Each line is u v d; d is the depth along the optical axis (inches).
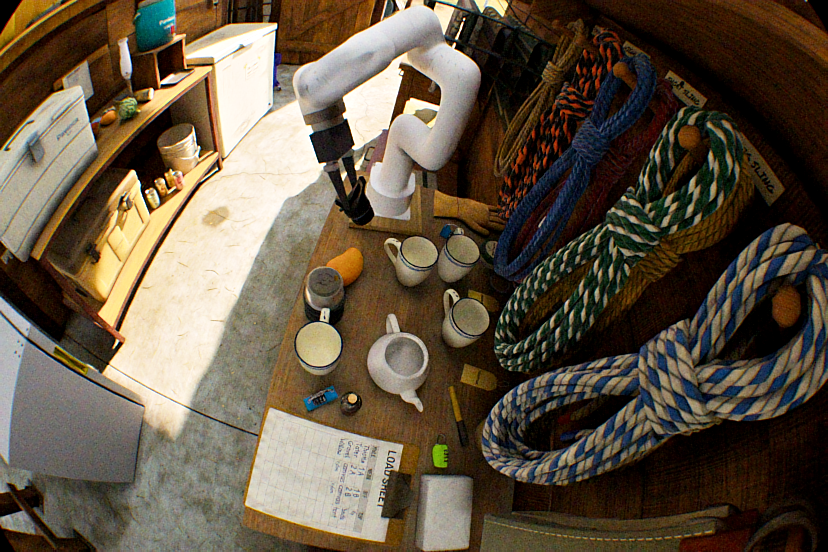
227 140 70.62
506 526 11.06
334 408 23.06
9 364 8.86
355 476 20.45
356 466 20.90
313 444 20.95
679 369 5.74
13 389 8.19
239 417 45.43
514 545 9.91
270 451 19.65
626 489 11.90
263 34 61.60
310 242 67.95
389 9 139.91
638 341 15.37
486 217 37.59
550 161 20.23
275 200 71.58
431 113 89.42
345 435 22.01
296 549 35.62
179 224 60.68
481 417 25.59
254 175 74.21
